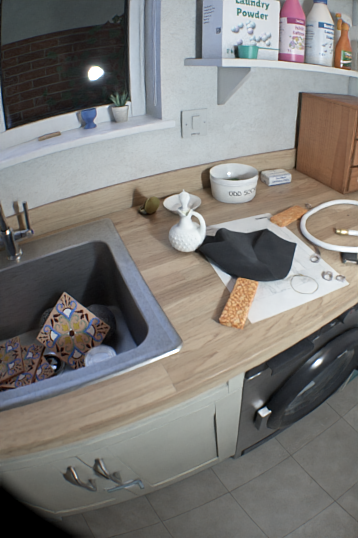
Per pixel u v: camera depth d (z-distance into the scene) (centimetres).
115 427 37.1
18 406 33.4
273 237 73.8
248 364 47.7
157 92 80.9
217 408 59.9
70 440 33.2
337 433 108.7
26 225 64.9
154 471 66.1
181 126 86.8
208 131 93.2
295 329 51.7
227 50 67.4
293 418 90.5
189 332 50.9
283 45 78.7
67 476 46.0
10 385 52.3
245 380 61.2
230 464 98.5
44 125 75.4
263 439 100.5
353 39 105.1
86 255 74.0
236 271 62.1
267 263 67.3
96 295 80.4
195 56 78.0
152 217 83.9
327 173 103.2
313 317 54.1
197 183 98.1
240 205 90.6
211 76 84.0
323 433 109.5
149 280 61.9
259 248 70.5
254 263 62.8
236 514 78.3
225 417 65.3
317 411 119.7
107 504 65.1
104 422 35.2
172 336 49.5
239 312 53.3
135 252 69.9
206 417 59.7
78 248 71.9
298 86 103.1
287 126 109.6
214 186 90.9
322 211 88.9
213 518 76.4
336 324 73.1
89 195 79.3
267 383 68.7
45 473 40.1
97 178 80.4
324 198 96.5
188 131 88.0
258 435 93.1
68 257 71.2
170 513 76.9
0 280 61.4
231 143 100.1
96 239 73.7
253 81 92.5
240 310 53.7
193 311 55.1
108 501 64.0
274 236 74.2
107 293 81.5
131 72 83.0
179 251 70.8
